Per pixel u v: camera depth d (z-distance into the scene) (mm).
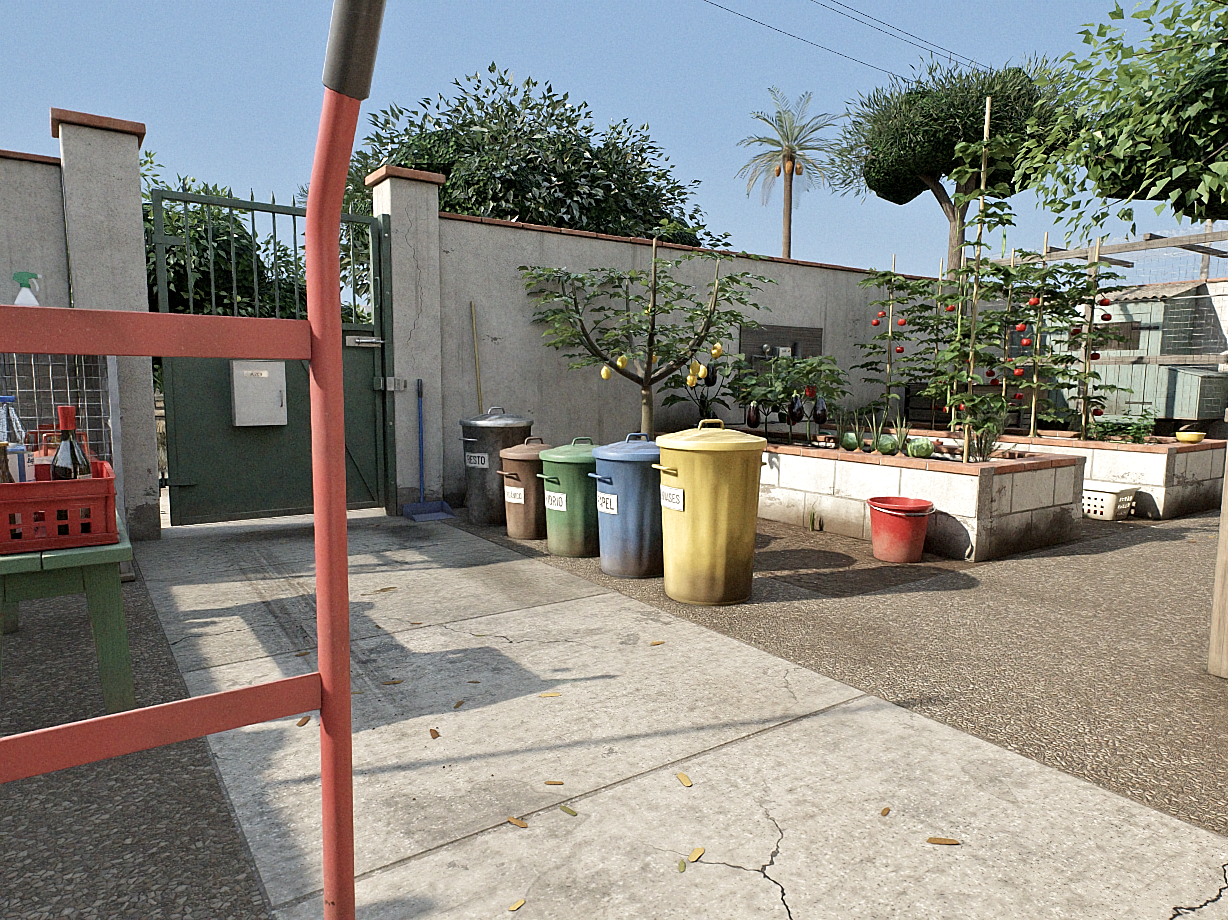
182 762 1684
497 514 4302
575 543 3577
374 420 4555
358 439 4512
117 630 1835
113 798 1544
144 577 3194
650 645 2427
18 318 496
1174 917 1236
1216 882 1324
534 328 5083
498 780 1614
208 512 4102
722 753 1737
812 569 3408
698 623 2646
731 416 6171
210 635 2494
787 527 4360
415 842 1401
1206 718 1957
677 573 2886
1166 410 7256
